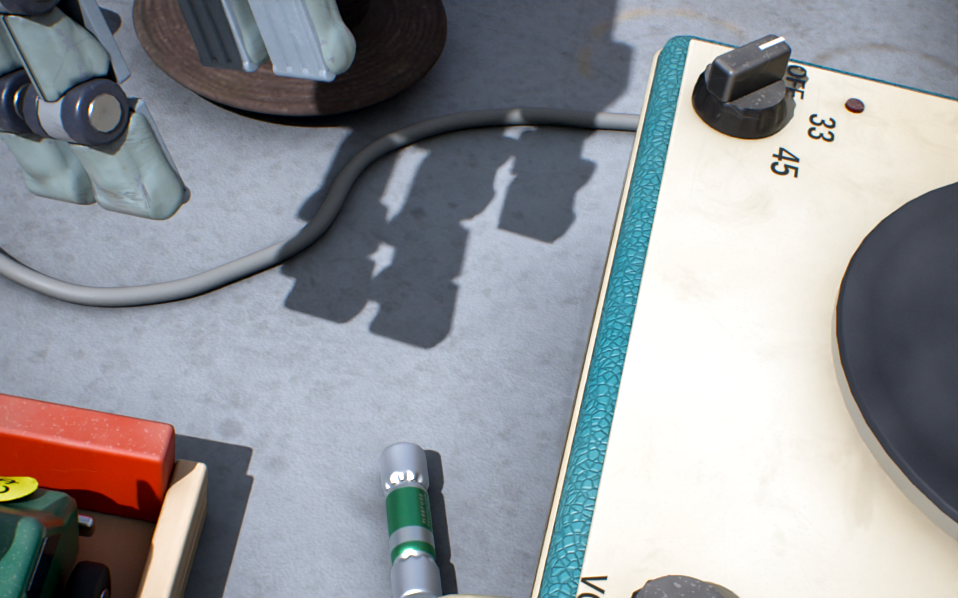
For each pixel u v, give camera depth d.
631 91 0.692
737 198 0.516
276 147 0.646
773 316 0.487
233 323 0.588
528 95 0.682
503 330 0.602
